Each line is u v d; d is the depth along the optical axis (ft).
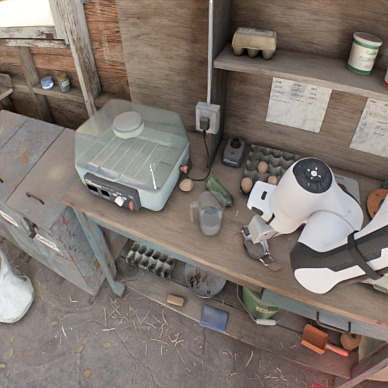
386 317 2.057
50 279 5.258
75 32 4.091
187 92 3.846
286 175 1.493
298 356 3.597
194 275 4.586
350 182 3.236
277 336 3.832
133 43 3.729
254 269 2.503
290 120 3.419
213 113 2.842
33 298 4.934
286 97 3.261
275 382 3.893
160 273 4.468
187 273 4.494
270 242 2.717
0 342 4.218
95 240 3.806
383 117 2.859
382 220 0.922
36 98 5.663
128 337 4.477
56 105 5.947
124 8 3.451
